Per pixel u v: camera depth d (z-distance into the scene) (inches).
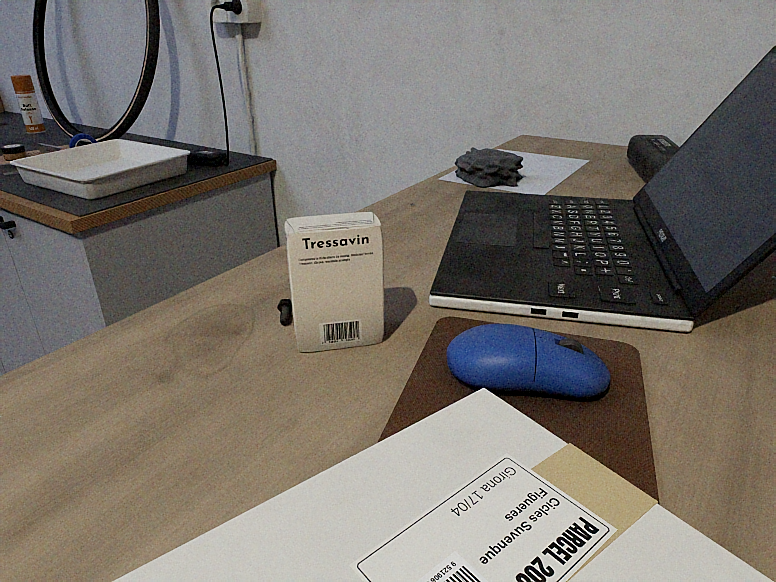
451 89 50.31
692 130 40.86
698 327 18.43
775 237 16.18
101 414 14.86
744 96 23.53
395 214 28.71
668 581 7.84
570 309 18.58
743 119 22.36
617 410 14.50
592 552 8.24
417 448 10.25
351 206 62.45
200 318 19.37
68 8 78.12
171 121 74.78
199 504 12.13
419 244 25.08
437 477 9.62
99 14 74.73
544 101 46.07
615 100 43.01
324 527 8.73
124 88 77.88
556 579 7.86
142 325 18.99
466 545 8.37
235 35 61.34
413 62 51.41
